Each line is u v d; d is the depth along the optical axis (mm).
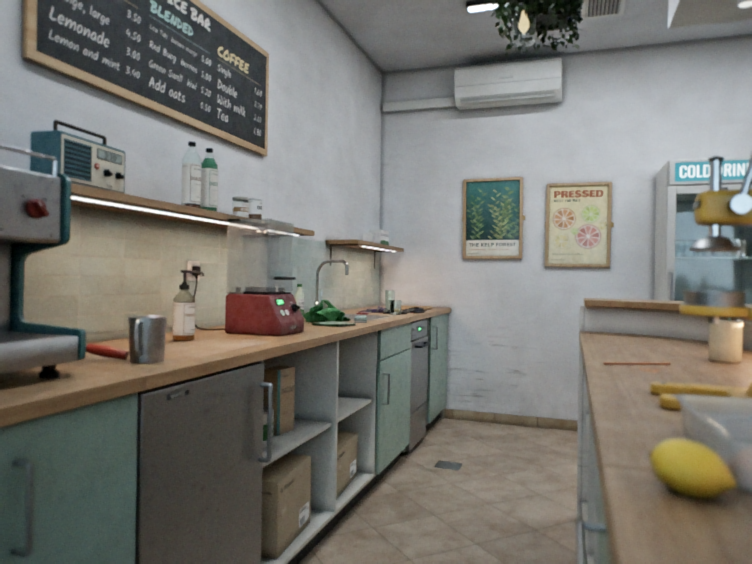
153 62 2202
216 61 2588
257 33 2969
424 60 4616
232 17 2751
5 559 1027
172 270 2355
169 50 2287
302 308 3244
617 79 4320
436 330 4171
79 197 1642
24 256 1366
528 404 4518
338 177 4026
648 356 1822
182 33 2361
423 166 4799
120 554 1292
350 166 4239
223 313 2705
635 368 1563
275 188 3175
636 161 4275
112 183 1816
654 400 1143
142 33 2143
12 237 1207
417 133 4817
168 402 1441
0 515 1017
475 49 4379
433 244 4769
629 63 4293
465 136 4687
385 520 2710
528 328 4520
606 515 627
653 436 875
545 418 4469
